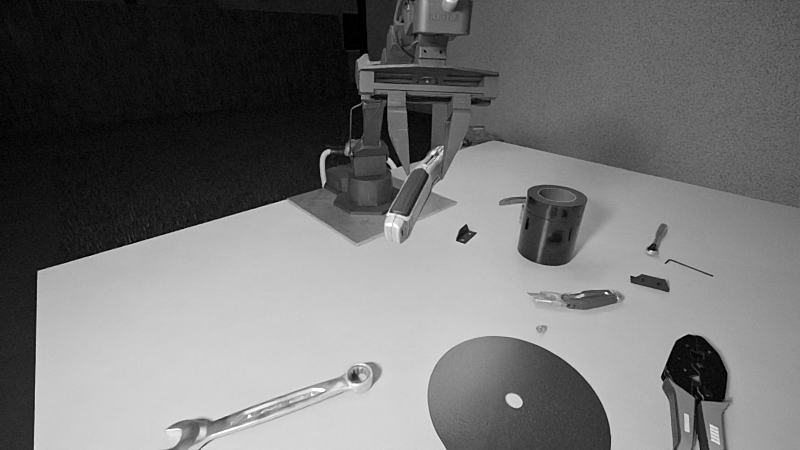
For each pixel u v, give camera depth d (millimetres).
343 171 1089
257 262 755
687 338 540
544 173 1266
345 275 714
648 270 732
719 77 2126
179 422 423
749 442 419
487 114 3381
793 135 1981
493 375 499
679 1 2148
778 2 1870
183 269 731
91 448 411
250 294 660
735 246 819
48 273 717
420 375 501
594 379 496
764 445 416
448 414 447
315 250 798
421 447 413
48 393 474
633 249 806
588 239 846
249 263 751
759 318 607
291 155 4418
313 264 748
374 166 968
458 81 400
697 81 2204
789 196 2070
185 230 880
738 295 661
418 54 360
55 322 593
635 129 2529
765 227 903
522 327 586
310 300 645
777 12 1883
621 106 2548
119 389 480
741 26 1994
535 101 2998
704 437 406
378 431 429
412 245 819
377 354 535
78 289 671
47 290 668
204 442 410
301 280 699
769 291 672
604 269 735
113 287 677
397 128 374
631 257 776
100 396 470
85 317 604
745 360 527
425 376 500
